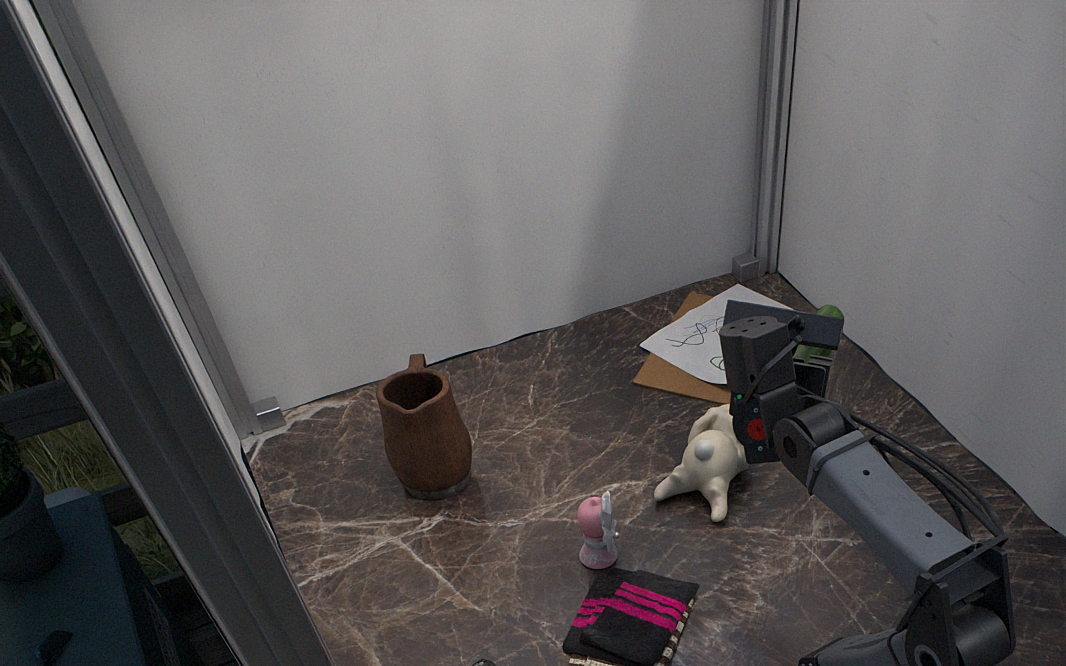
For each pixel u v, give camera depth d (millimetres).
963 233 1395
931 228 1447
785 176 1742
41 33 1102
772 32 1539
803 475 946
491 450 1575
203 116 1286
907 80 1378
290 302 1521
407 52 1348
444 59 1373
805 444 918
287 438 1598
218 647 2324
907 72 1372
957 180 1363
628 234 1719
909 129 1414
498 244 1616
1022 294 1331
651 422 1614
